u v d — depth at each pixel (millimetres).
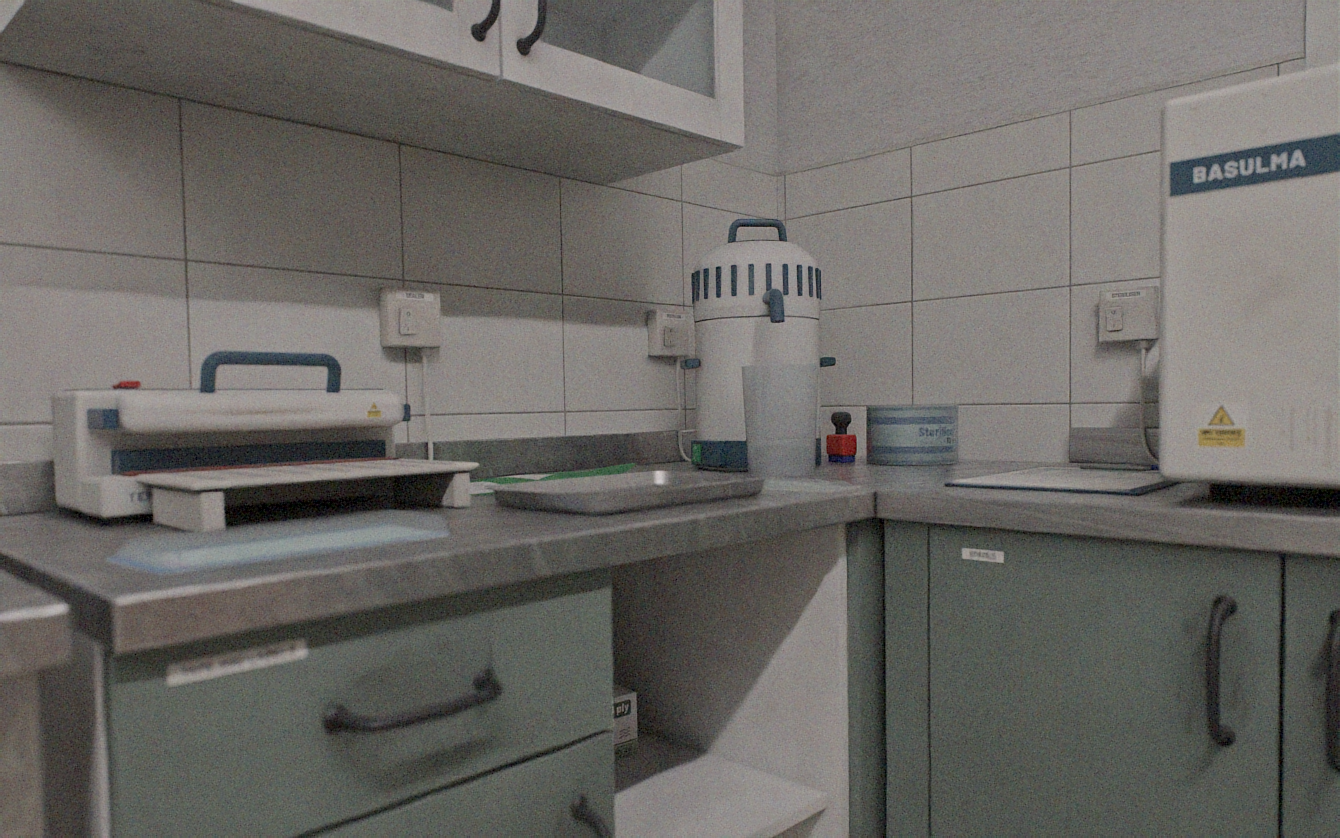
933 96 1751
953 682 1113
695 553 1346
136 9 906
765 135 1981
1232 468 912
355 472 932
